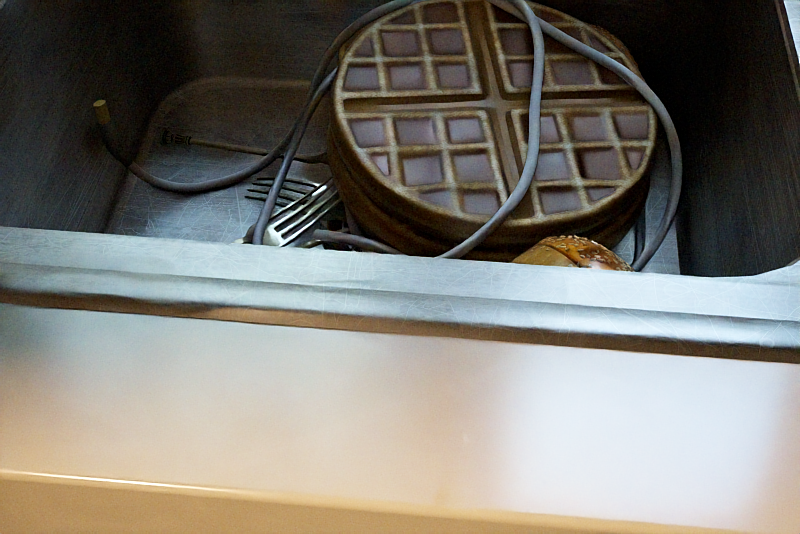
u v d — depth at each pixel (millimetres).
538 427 386
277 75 820
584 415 390
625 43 778
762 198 557
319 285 430
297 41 802
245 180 748
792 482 370
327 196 712
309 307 419
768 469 374
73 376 401
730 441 382
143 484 370
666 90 778
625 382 400
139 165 757
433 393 396
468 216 598
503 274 434
